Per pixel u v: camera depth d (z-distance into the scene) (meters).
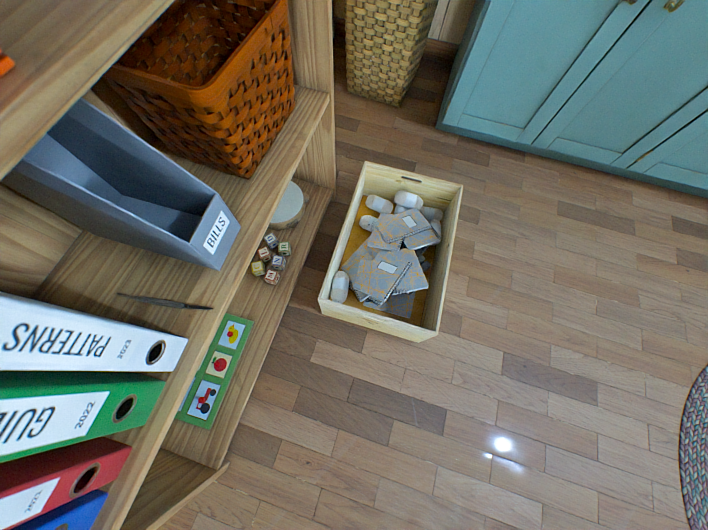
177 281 0.470
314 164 0.890
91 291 0.461
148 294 0.461
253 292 0.835
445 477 0.745
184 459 0.671
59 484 0.287
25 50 0.170
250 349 0.776
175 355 0.414
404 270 0.788
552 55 0.790
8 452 0.229
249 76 0.428
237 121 0.442
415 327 0.704
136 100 0.424
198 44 0.537
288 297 0.833
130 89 0.400
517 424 0.795
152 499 0.492
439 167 1.124
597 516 0.722
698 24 0.653
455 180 1.102
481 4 0.824
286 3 0.445
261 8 0.481
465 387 0.827
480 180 1.105
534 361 0.859
